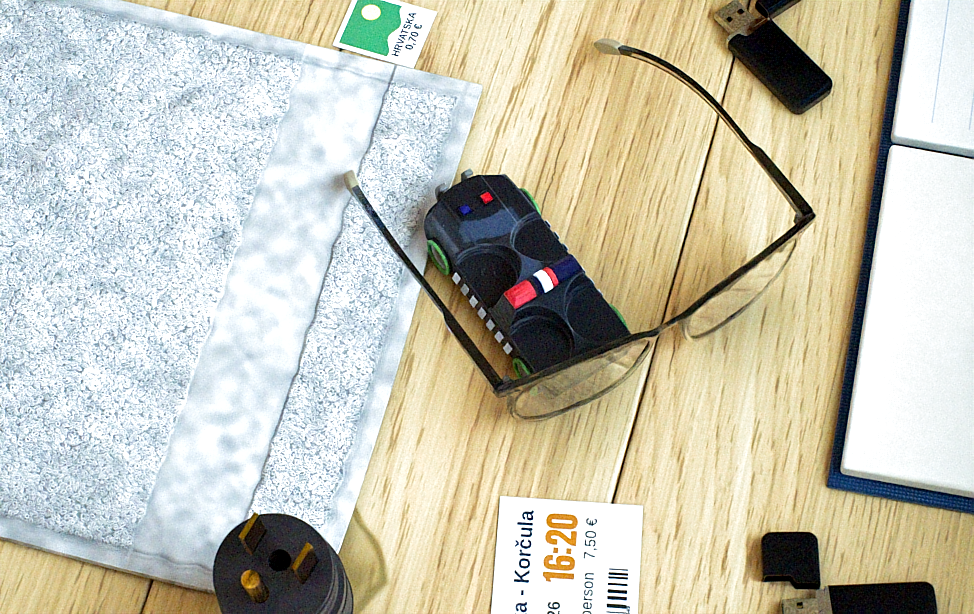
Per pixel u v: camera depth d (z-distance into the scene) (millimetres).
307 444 1055
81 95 1129
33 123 1123
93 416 1061
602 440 1060
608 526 1042
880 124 1126
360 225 1100
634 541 1039
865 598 1021
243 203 1105
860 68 1139
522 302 1051
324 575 957
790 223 1104
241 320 1080
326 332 1078
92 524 1040
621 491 1050
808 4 1154
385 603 1029
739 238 1101
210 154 1116
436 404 1067
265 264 1092
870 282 1080
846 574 1033
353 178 1097
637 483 1051
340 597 980
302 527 963
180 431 1058
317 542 961
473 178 1090
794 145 1121
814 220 1105
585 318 1065
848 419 1054
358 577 1034
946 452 1045
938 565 1035
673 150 1120
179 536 1037
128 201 1106
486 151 1120
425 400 1068
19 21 1147
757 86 1135
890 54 1142
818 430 1062
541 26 1149
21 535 1038
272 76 1133
